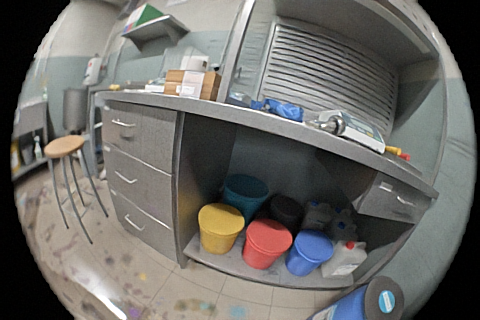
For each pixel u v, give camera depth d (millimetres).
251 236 592
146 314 283
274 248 547
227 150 926
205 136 557
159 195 462
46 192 378
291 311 476
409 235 276
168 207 466
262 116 292
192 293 519
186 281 581
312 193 1021
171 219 483
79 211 582
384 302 130
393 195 274
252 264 600
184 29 820
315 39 605
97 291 215
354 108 667
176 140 400
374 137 367
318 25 564
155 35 876
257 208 857
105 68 1119
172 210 471
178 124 385
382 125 634
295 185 1035
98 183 975
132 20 643
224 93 347
